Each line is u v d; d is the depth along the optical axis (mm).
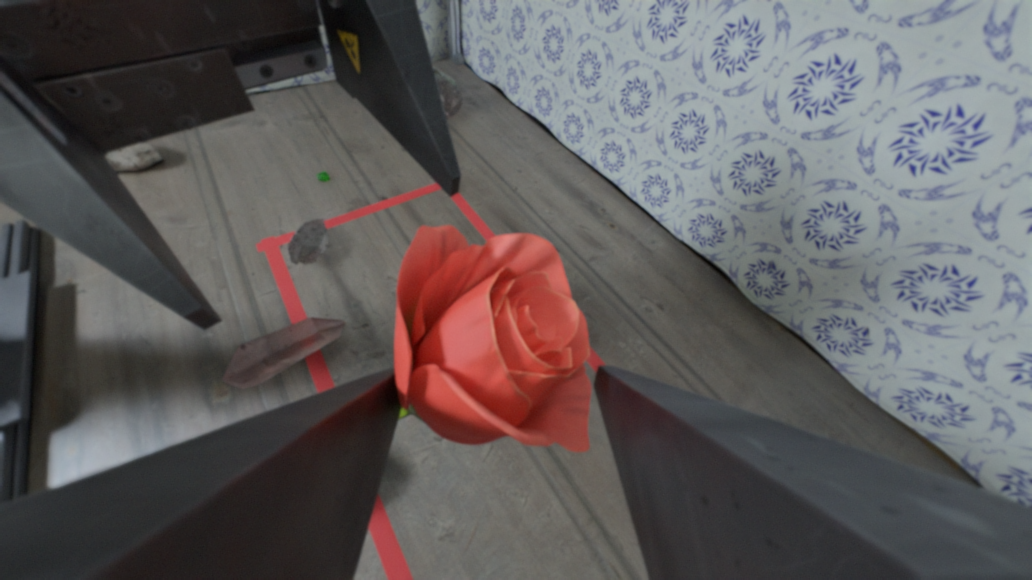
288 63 152
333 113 646
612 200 573
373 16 115
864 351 392
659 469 71
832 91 324
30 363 339
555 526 303
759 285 457
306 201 506
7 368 313
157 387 339
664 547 69
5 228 407
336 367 367
